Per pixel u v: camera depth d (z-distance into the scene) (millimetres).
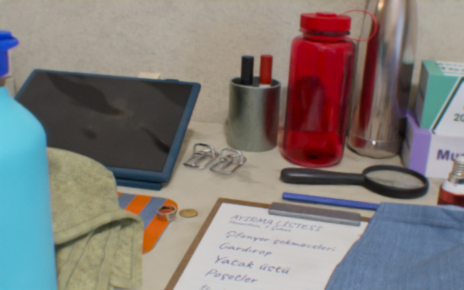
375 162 816
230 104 833
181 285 493
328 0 878
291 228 603
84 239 516
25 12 977
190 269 518
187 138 881
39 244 360
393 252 558
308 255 551
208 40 934
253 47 924
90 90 804
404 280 492
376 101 797
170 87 800
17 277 349
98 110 773
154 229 591
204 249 553
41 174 353
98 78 822
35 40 991
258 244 567
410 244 572
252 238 578
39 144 347
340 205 666
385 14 762
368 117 809
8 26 992
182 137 734
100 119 760
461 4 845
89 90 804
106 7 948
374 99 797
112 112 768
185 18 929
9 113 337
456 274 461
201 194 686
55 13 968
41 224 359
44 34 984
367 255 550
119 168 696
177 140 727
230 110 835
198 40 937
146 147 719
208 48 938
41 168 352
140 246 549
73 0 954
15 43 336
